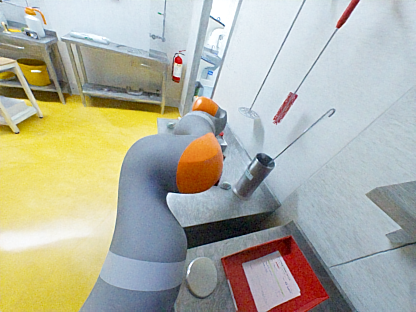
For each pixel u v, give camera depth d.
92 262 1.099
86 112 2.281
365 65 0.506
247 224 0.817
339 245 0.572
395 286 0.444
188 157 0.291
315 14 0.655
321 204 0.630
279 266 0.554
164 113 2.881
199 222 0.617
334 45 0.589
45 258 1.048
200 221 0.622
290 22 0.768
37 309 0.888
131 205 0.264
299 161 0.721
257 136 0.990
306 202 0.689
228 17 3.765
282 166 0.810
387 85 0.460
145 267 0.216
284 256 0.588
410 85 0.420
